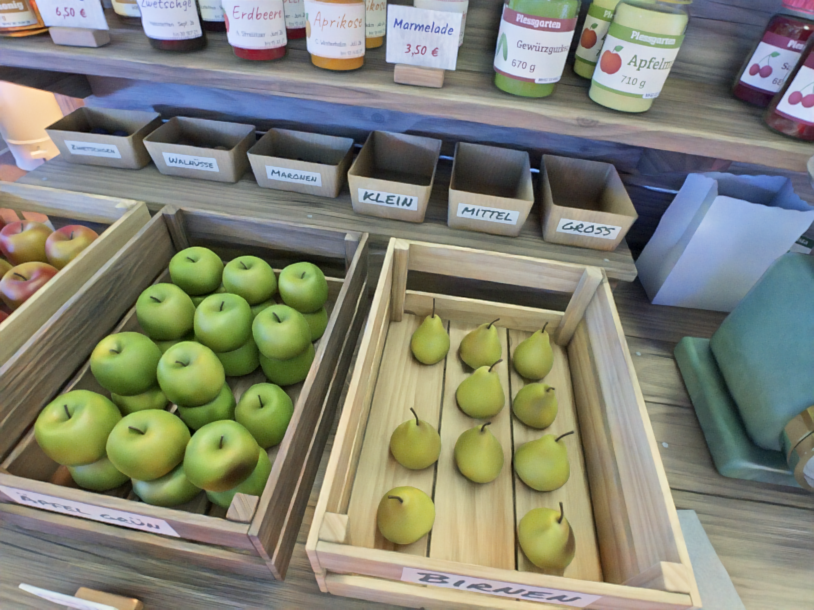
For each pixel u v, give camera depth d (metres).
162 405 0.512
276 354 0.502
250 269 0.562
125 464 0.378
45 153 2.307
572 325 0.636
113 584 0.407
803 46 0.480
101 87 0.800
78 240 0.569
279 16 0.515
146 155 0.724
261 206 0.670
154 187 0.685
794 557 0.475
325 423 0.506
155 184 0.692
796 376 0.463
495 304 0.656
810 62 0.467
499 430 0.556
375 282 0.726
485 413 0.539
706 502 0.516
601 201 0.741
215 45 0.582
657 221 0.843
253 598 0.410
